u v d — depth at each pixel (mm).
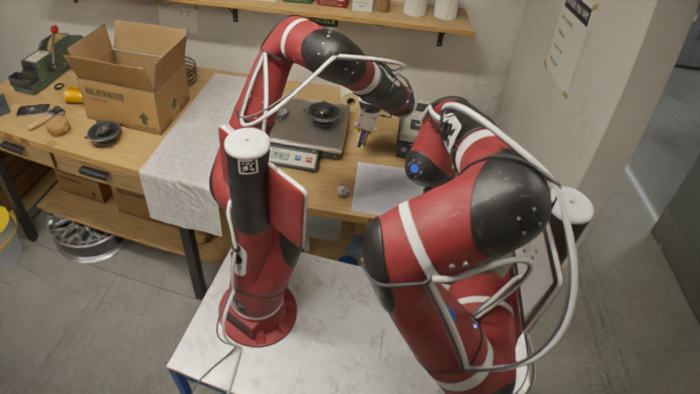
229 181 742
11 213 2033
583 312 1668
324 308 998
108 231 1863
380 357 873
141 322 1624
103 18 2045
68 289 1716
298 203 697
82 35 2124
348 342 910
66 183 2019
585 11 1080
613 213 2247
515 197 398
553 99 1231
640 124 865
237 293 865
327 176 1394
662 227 1982
